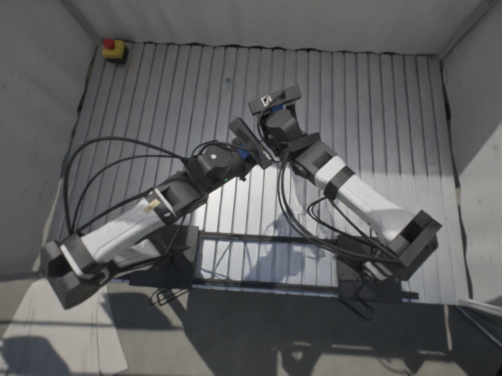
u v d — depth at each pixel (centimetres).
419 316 148.6
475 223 87.1
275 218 95.0
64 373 142.4
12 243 81.6
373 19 95.8
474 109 90.4
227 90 107.5
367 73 110.4
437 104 105.0
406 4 89.3
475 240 87.3
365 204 49.6
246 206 95.0
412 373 141.4
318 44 109.6
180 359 144.2
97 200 97.0
